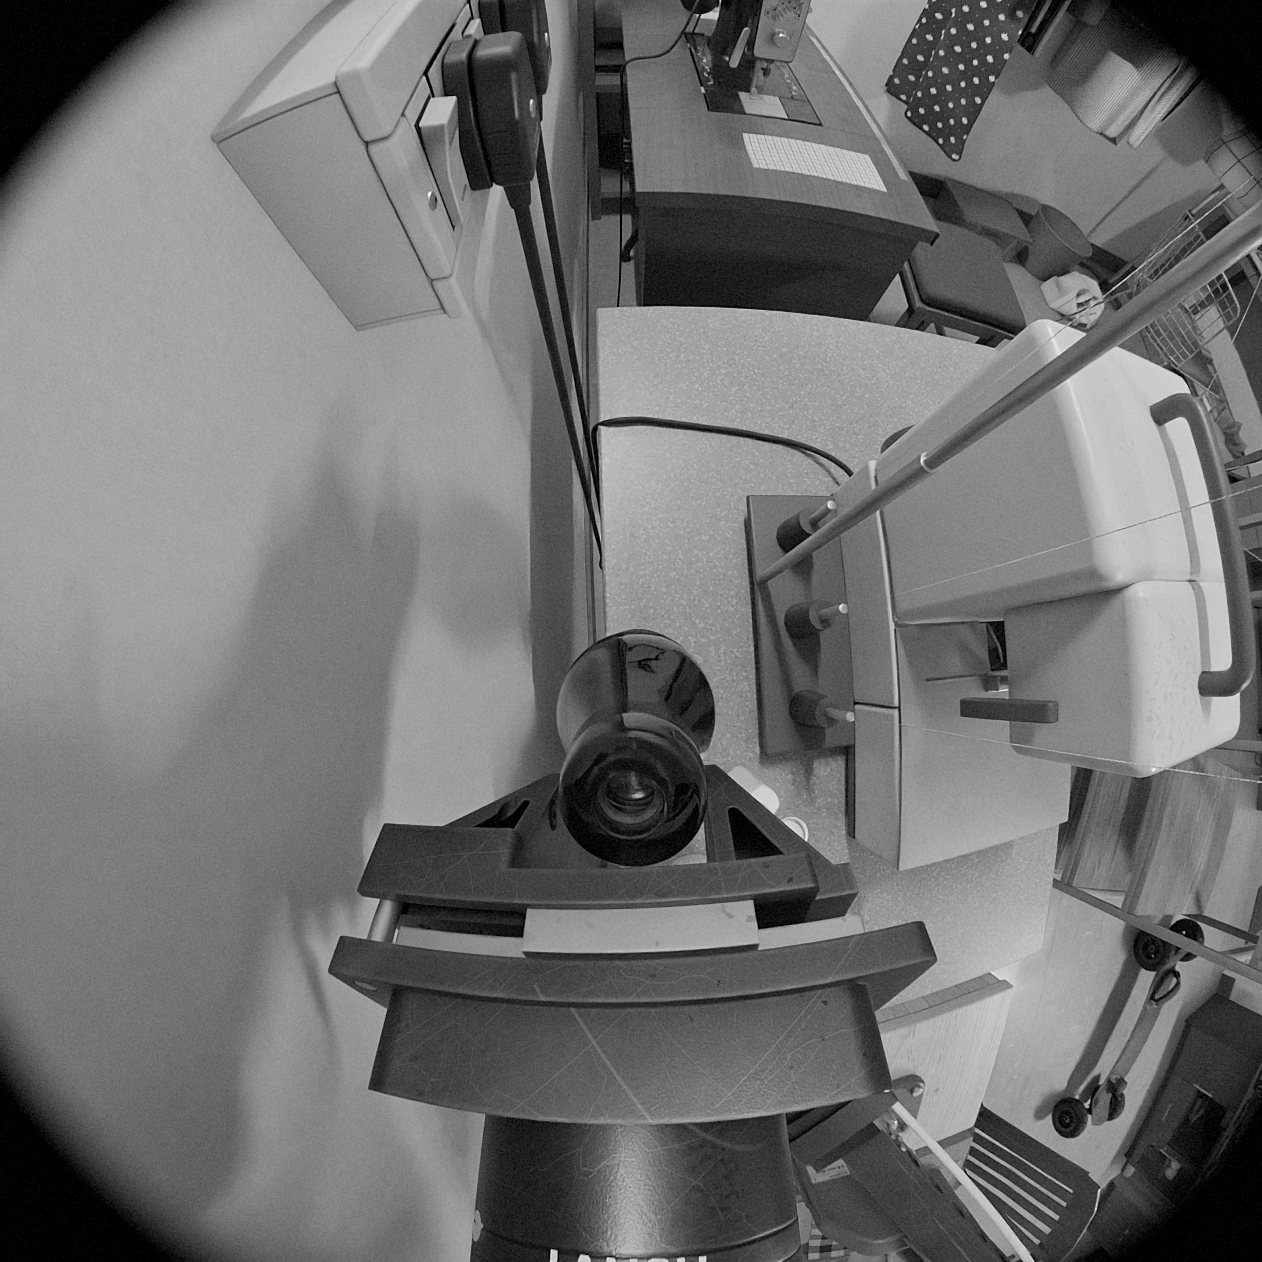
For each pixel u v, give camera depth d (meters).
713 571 0.396
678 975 0.060
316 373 0.106
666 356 0.412
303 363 0.100
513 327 0.351
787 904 0.074
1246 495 1.026
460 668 0.234
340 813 0.117
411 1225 0.075
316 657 0.114
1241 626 0.103
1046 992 1.086
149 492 0.057
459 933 0.074
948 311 0.821
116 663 0.050
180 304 0.054
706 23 0.486
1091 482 0.133
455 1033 0.055
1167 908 0.655
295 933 0.085
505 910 0.074
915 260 0.794
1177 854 0.667
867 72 0.851
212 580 0.075
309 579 0.111
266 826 0.085
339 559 0.127
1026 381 0.089
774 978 0.058
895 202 0.442
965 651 0.301
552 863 0.107
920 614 0.270
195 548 0.070
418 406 0.180
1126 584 0.134
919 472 0.145
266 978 0.071
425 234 0.091
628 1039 0.055
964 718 0.297
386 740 0.151
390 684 0.158
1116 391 0.135
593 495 1.166
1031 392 0.089
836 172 0.442
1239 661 0.104
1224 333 1.133
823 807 0.383
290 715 0.100
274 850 0.086
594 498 1.165
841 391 0.416
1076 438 0.136
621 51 0.723
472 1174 0.126
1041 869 0.384
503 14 0.081
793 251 0.523
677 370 0.411
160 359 0.053
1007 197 1.223
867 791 0.339
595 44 0.780
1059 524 0.152
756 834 0.111
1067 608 0.168
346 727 0.126
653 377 0.409
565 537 0.704
